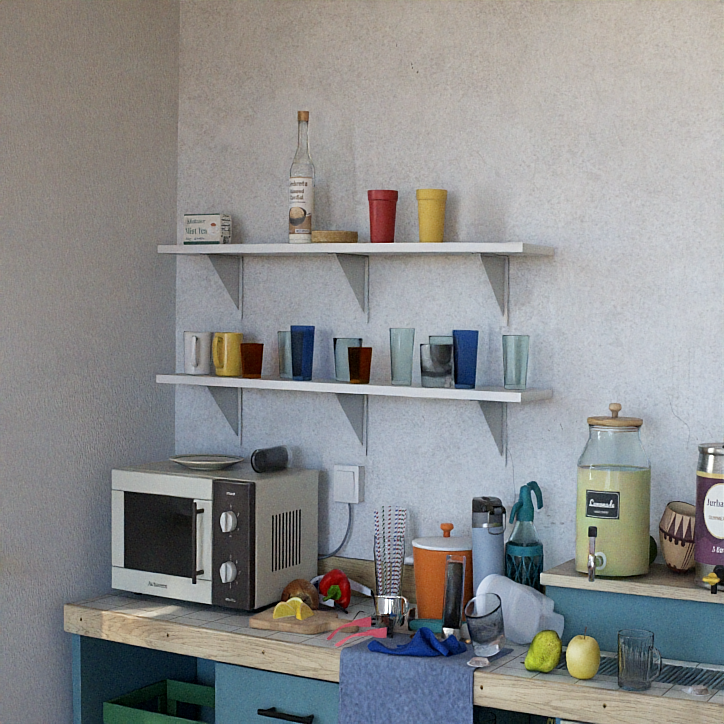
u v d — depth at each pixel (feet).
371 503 12.648
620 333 11.462
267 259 13.153
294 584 11.876
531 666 10.036
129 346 13.059
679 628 10.399
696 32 11.085
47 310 12.035
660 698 9.377
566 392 11.706
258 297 13.210
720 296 11.036
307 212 12.411
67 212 12.234
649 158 11.308
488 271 11.639
